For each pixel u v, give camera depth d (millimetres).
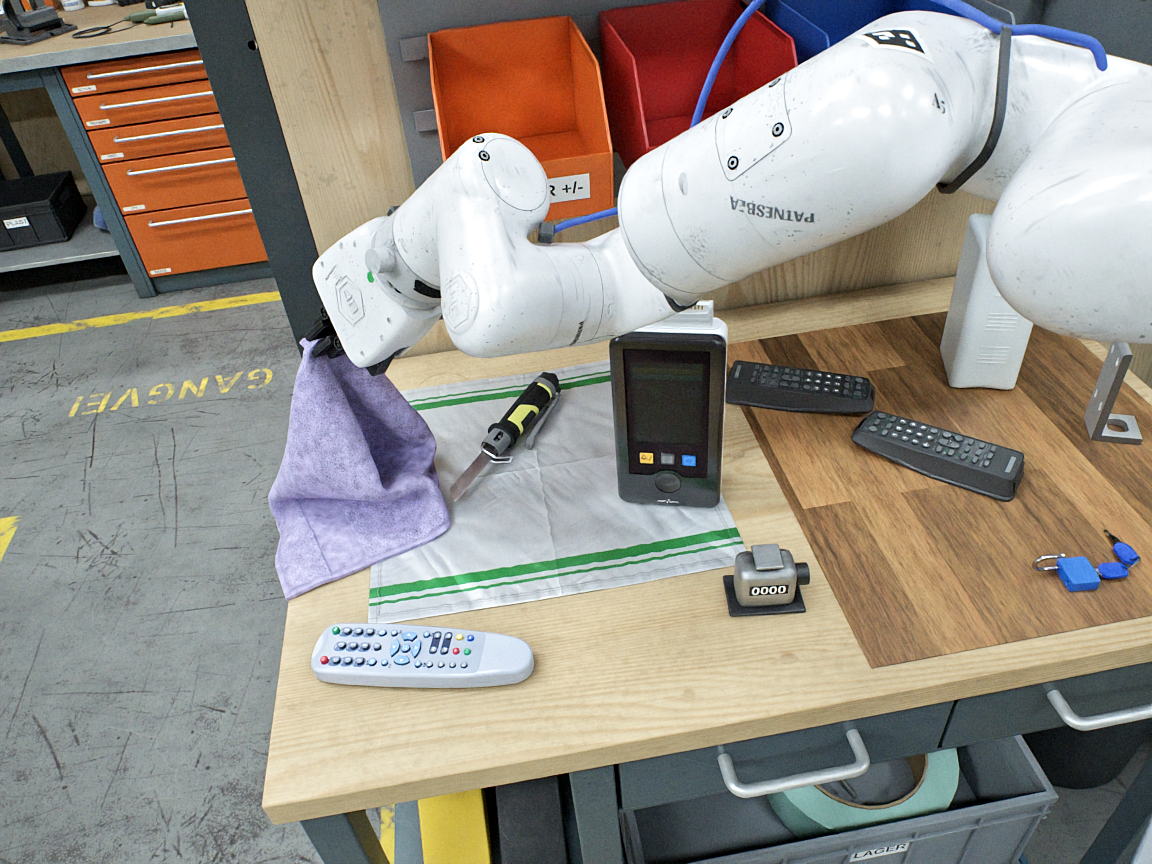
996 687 716
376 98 933
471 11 886
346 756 690
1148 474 859
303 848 1551
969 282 923
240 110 918
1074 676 779
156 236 3095
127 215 3041
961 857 1231
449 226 570
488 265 546
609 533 857
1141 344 1329
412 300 669
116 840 1588
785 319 1132
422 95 931
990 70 418
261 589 2049
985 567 785
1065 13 923
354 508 905
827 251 1140
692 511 871
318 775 679
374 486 828
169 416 2629
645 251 459
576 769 695
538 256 568
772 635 748
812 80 378
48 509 2336
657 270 463
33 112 3425
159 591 2069
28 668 1917
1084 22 897
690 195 428
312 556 859
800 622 756
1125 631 721
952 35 409
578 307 584
